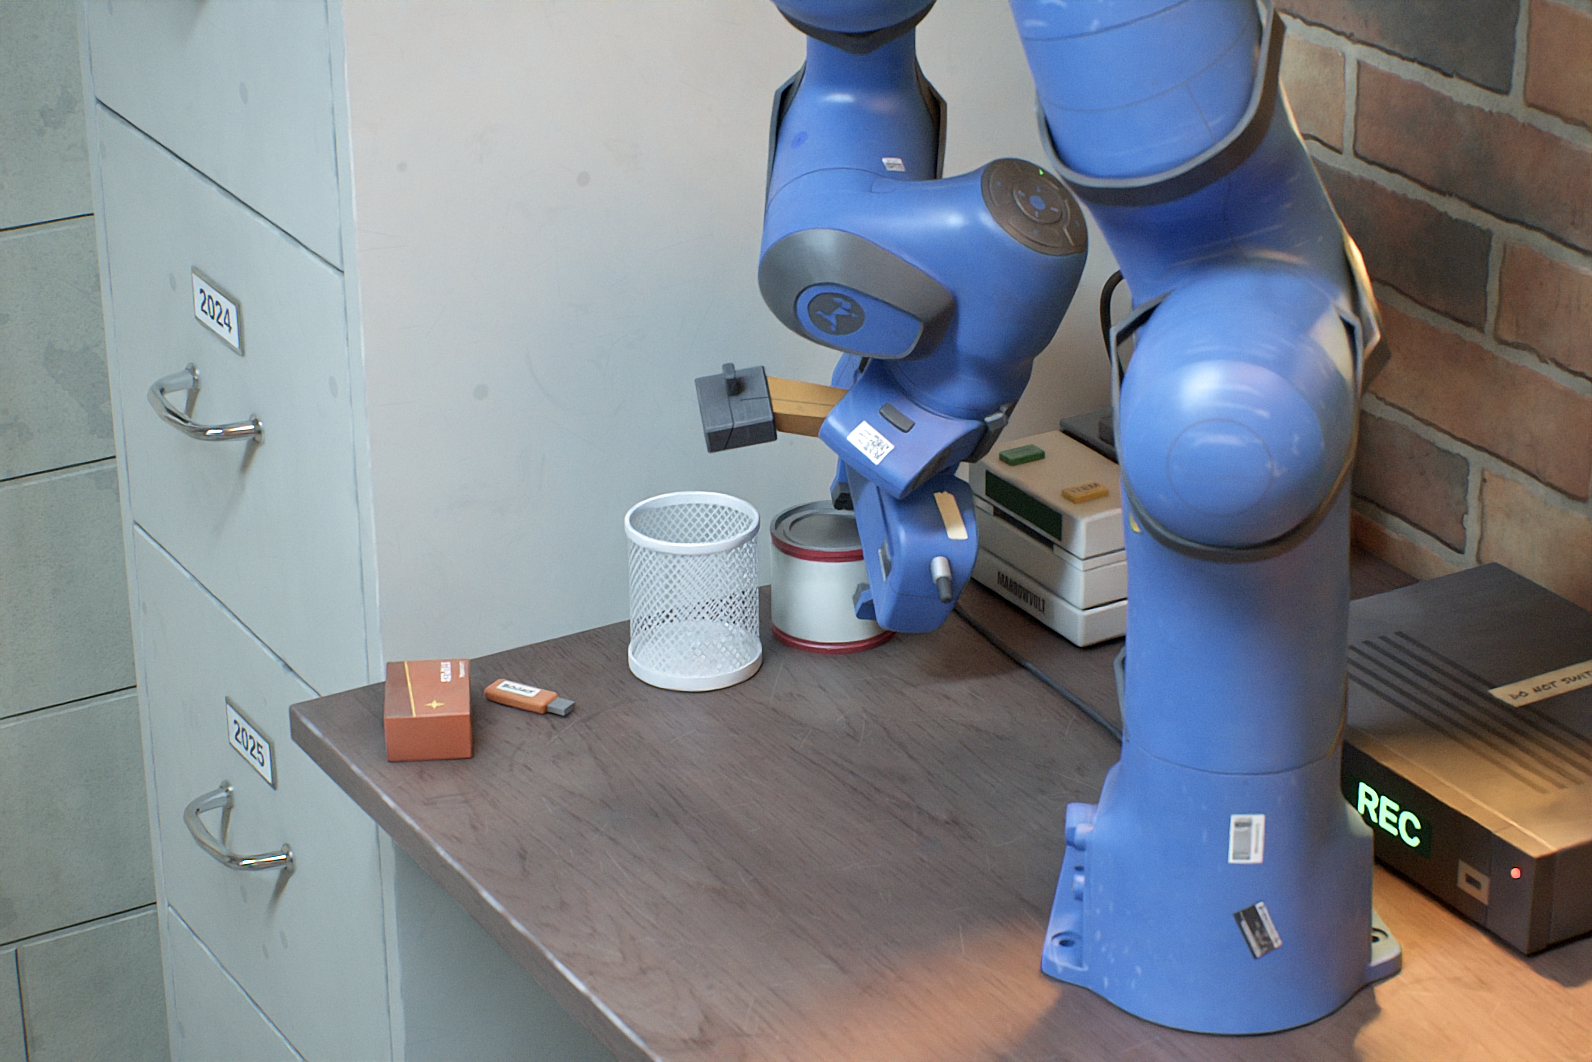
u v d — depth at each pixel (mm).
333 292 2185
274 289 2272
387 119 2119
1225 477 1637
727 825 2031
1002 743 2121
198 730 2598
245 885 2580
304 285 2225
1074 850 1982
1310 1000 1831
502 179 2173
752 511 2194
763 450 2343
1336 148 2321
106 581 2901
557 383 2244
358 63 2097
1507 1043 1814
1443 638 2103
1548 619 2126
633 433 2286
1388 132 2271
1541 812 1907
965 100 2328
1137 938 1834
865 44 1927
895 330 2020
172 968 2785
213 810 2608
